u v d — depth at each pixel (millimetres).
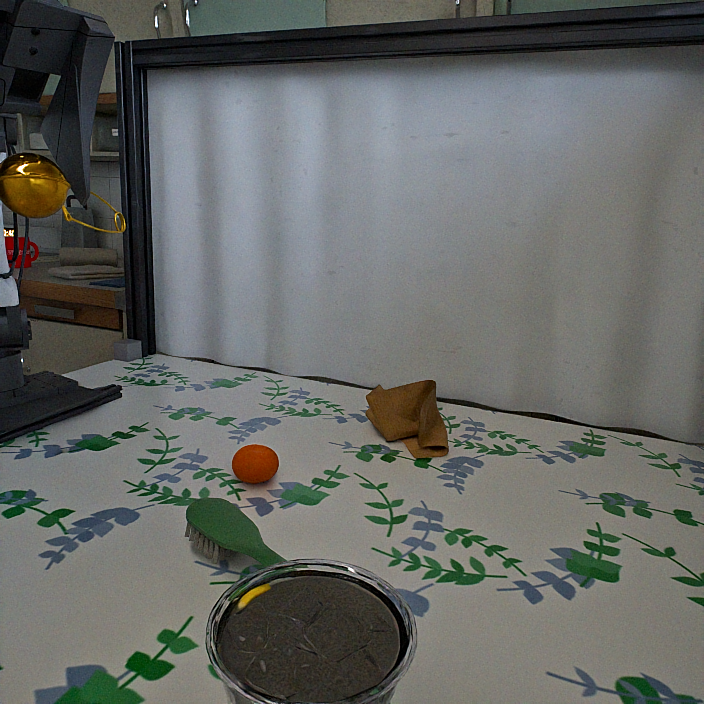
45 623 420
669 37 712
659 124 786
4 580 464
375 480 671
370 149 937
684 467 754
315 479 666
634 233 822
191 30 1441
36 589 455
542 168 852
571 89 821
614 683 393
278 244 1032
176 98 1053
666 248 820
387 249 966
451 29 803
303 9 1353
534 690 383
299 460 713
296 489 640
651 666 410
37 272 1667
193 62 966
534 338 912
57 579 468
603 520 608
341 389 1005
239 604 277
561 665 406
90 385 955
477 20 787
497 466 727
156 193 1110
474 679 390
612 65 791
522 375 926
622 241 827
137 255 1090
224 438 768
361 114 932
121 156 1056
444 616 449
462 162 892
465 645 420
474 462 735
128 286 1114
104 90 1675
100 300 1421
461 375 972
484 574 505
